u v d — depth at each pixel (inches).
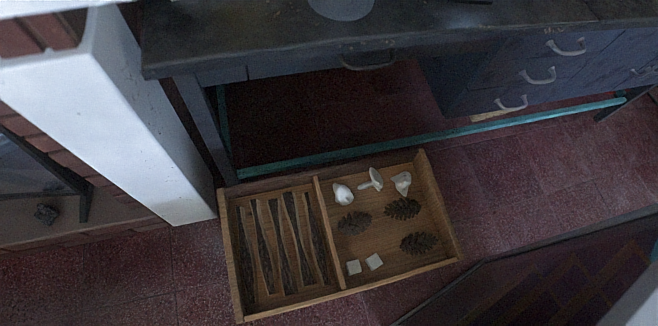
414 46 26.30
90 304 38.23
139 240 42.48
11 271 38.35
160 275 40.99
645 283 14.54
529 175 55.00
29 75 15.61
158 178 30.01
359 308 42.57
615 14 27.84
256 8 21.79
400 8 23.62
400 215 30.66
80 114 19.37
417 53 27.26
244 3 21.88
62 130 20.15
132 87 21.17
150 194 32.65
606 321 13.79
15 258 39.08
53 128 19.72
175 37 19.89
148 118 23.52
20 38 14.15
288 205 30.33
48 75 16.01
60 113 18.74
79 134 21.04
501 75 33.65
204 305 40.22
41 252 39.90
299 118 53.94
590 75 39.73
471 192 52.13
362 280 29.29
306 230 30.63
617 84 45.36
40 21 13.76
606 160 58.87
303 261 28.27
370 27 22.31
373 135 54.34
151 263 41.46
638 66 41.26
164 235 43.25
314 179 31.04
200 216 42.81
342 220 29.56
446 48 27.62
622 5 28.75
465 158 54.75
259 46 20.35
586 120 62.60
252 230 29.96
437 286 45.04
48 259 39.67
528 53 30.95
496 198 52.24
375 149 44.11
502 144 57.05
